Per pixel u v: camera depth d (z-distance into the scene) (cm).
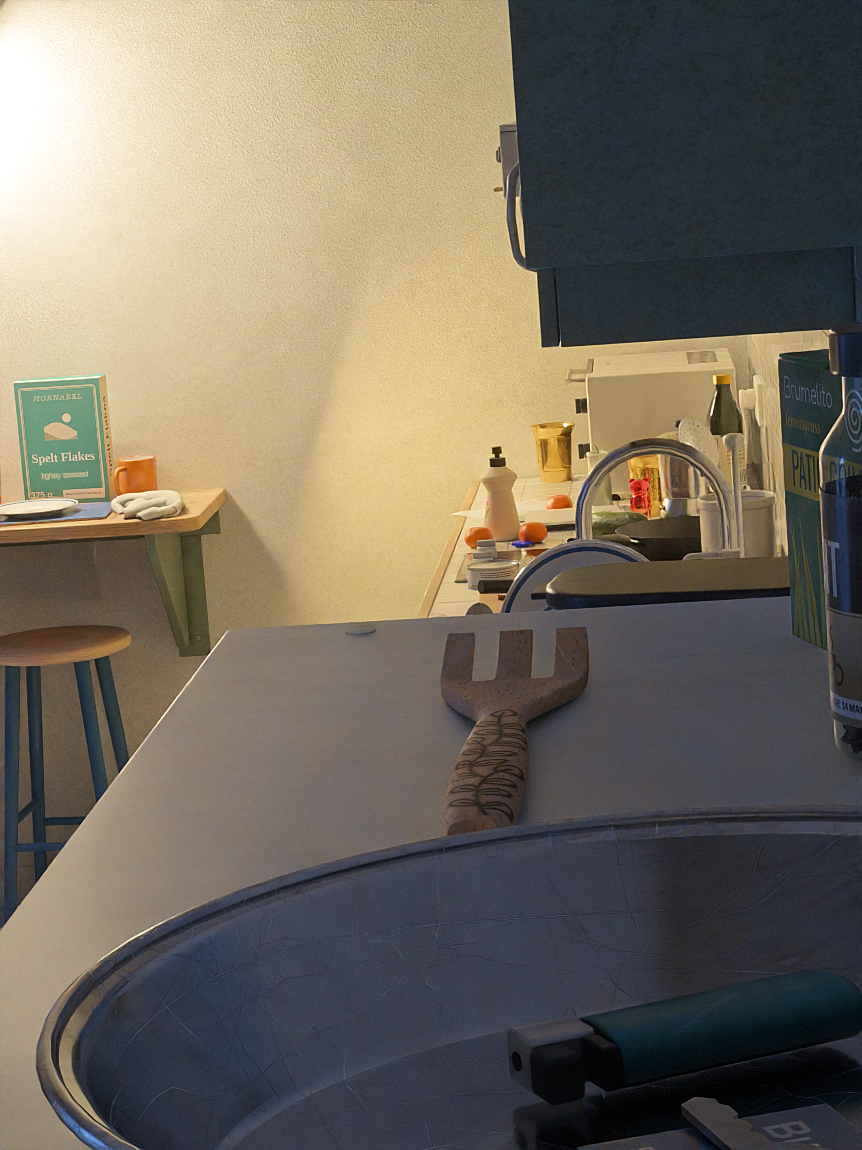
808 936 65.3
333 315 609.3
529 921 65.6
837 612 87.3
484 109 599.7
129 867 82.2
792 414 106.8
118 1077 55.3
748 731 93.7
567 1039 59.6
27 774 631.4
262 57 601.2
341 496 615.8
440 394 610.5
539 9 253.6
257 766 93.9
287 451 615.0
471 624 116.8
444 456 612.7
